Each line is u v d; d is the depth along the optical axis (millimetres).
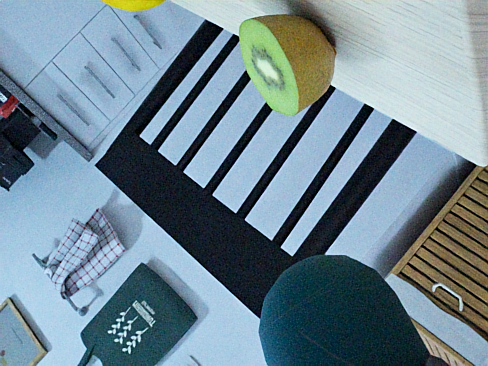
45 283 2398
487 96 266
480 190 1952
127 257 2304
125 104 2650
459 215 1940
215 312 2052
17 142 2651
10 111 2509
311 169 2179
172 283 2172
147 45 2574
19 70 2244
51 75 2344
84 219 2480
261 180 777
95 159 2622
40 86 2335
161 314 2086
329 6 293
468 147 305
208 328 2033
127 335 2090
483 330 1758
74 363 2166
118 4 361
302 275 81
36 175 2721
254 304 689
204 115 2501
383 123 2156
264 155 2288
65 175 2647
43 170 2718
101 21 2373
